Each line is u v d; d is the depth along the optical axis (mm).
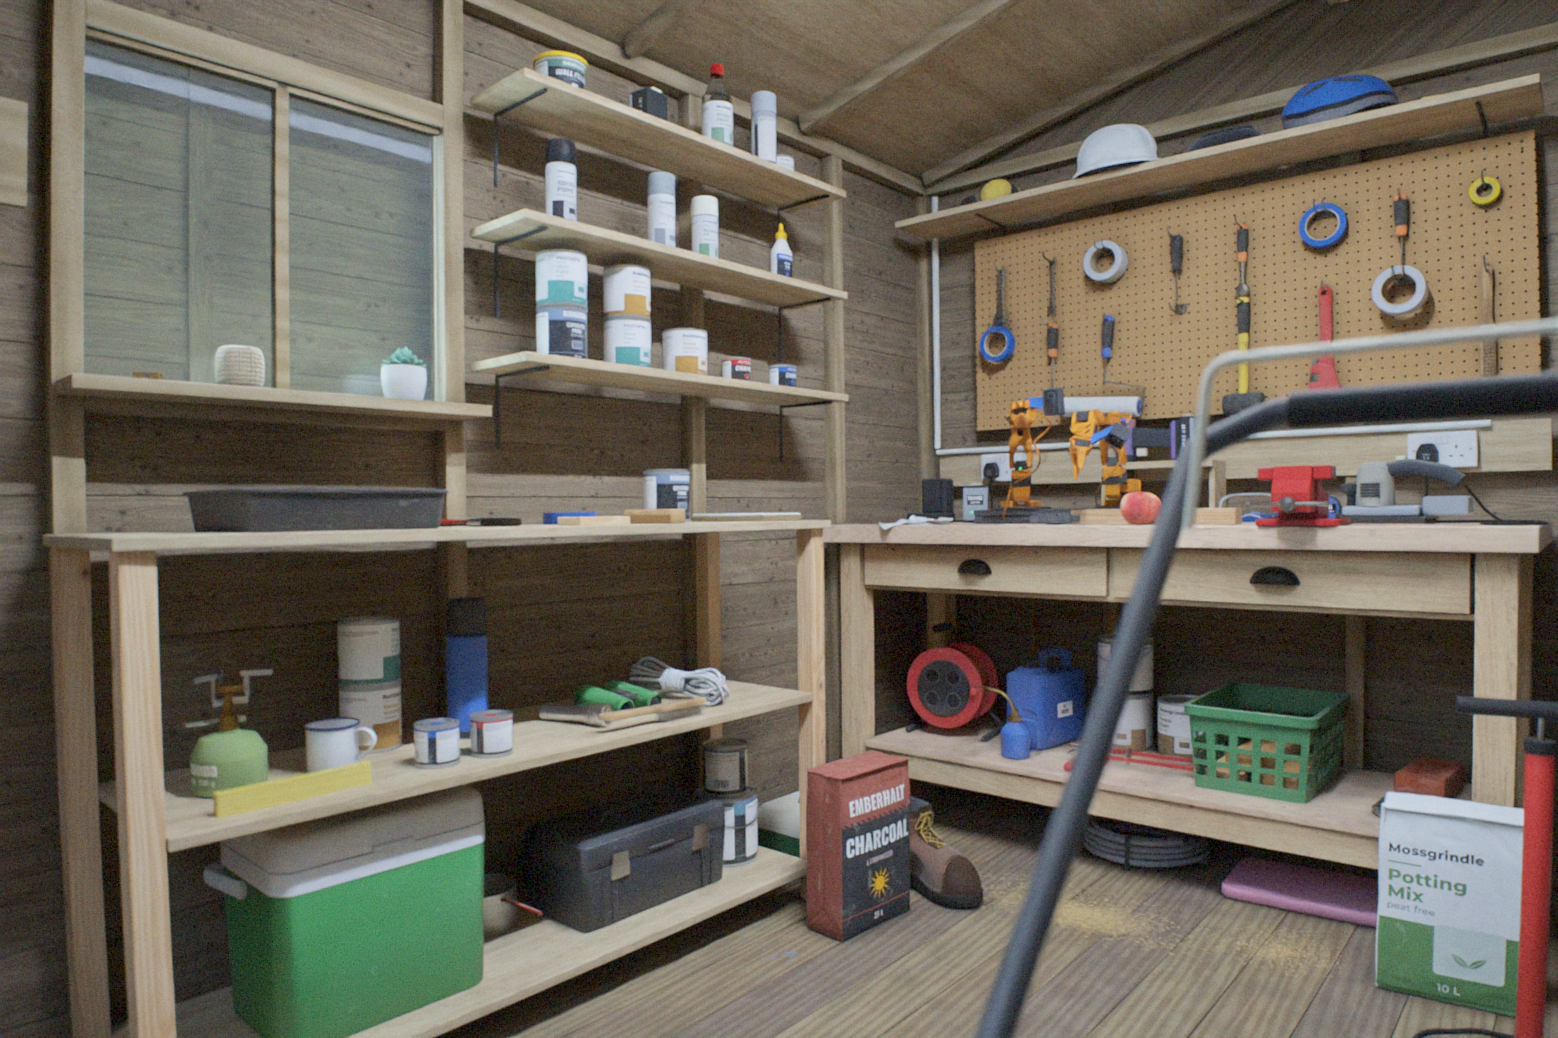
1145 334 2806
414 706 1973
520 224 1926
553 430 2229
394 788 1488
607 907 1903
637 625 2419
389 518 1543
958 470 3245
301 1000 1438
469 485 2067
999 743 2787
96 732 1548
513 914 1907
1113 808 2355
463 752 1715
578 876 1875
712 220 2362
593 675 2317
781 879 2167
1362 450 2448
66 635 1444
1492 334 590
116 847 1568
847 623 2859
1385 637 2470
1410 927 1751
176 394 1502
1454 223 2290
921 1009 1765
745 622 2714
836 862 2057
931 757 2692
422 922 1587
